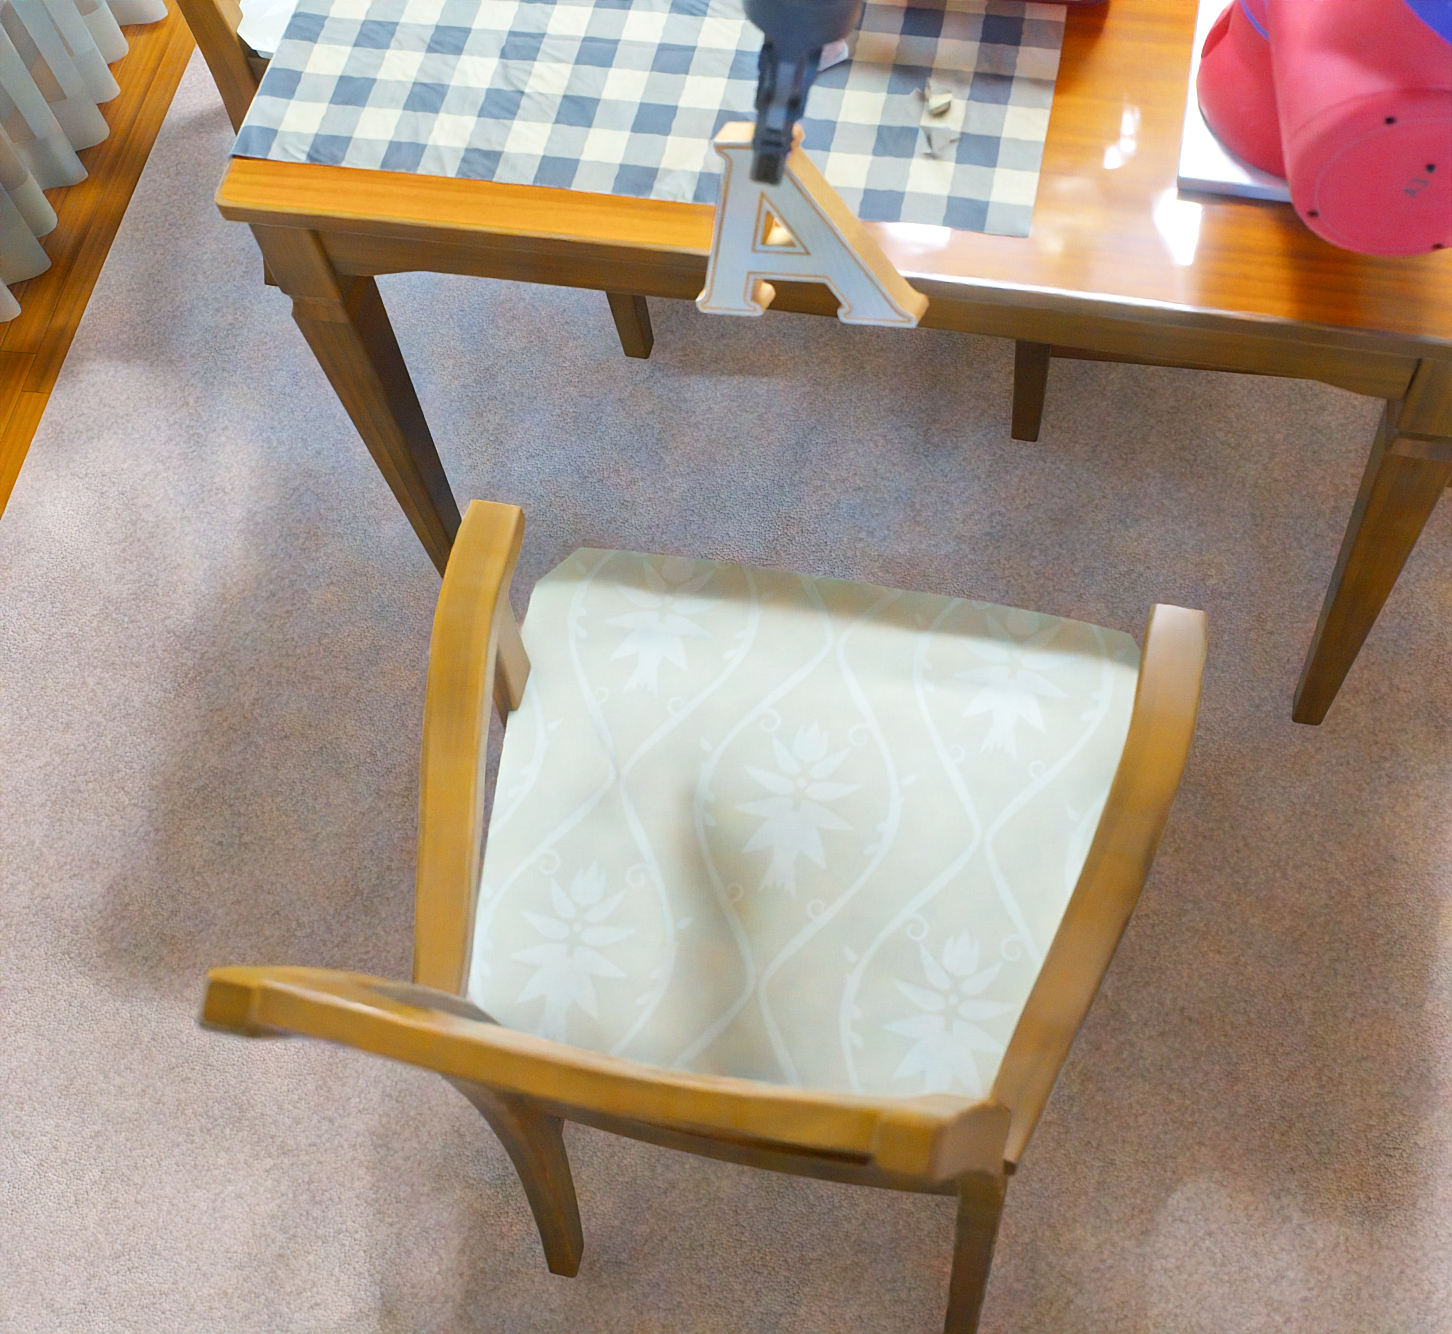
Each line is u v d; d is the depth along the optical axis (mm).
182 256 2458
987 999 1420
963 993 1422
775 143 1179
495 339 2344
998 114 1483
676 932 1461
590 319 2344
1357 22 1111
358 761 2094
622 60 1548
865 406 2246
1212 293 1386
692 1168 1855
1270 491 2143
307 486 2270
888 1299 1780
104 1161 1911
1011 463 2191
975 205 1443
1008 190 1447
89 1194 1896
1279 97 1199
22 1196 1901
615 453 2249
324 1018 894
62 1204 1894
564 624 1605
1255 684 2035
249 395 2341
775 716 1534
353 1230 1856
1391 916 1903
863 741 1514
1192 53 1497
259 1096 1928
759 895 1464
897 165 1468
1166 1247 1776
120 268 2460
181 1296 1840
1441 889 1910
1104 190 1440
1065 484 2172
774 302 1521
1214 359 1462
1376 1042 1846
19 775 2126
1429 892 1910
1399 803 1957
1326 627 1800
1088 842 1474
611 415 2275
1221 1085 1842
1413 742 1987
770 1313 1784
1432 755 1978
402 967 1979
